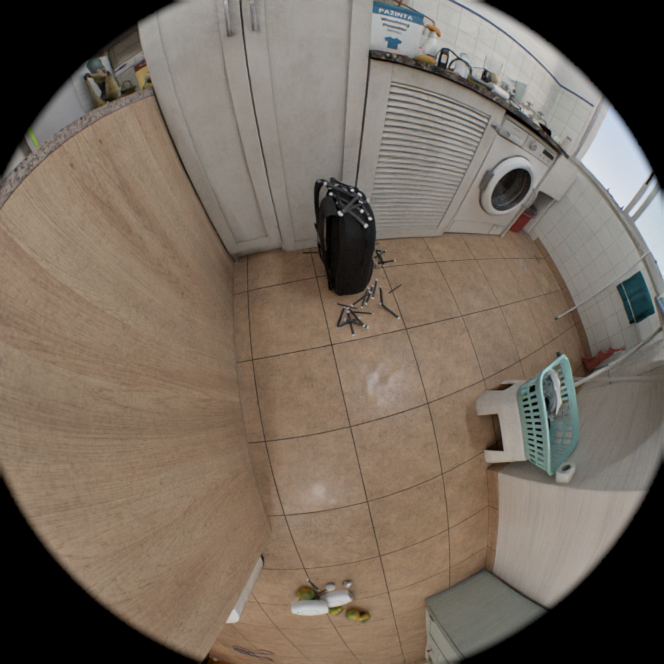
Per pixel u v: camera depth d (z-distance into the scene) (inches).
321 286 36.55
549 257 41.84
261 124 15.53
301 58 8.35
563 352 31.91
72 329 5.08
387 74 10.50
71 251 4.66
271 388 30.10
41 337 2.80
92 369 6.26
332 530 21.70
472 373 30.94
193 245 21.49
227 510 14.43
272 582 16.00
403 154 22.43
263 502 23.29
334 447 27.07
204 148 16.05
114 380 7.92
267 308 34.90
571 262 32.85
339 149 21.25
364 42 6.37
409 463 25.90
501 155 20.28
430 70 8.59
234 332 33.12
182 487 10.41
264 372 30.96
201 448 15.40
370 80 11.51
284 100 13.35
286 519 22.31
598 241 19.42
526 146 16.12
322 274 37.49
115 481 4.93
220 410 21.90
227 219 28.05
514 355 32.00
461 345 32.83
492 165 23.01
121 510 4.07
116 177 6.96
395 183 27.92
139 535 3.96
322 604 11.98
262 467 25.56
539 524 8.49
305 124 17.01
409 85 11.75
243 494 19.19
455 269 39.01
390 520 22.18
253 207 27.53
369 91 13.01
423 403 29.35
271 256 39.06
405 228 38.47
